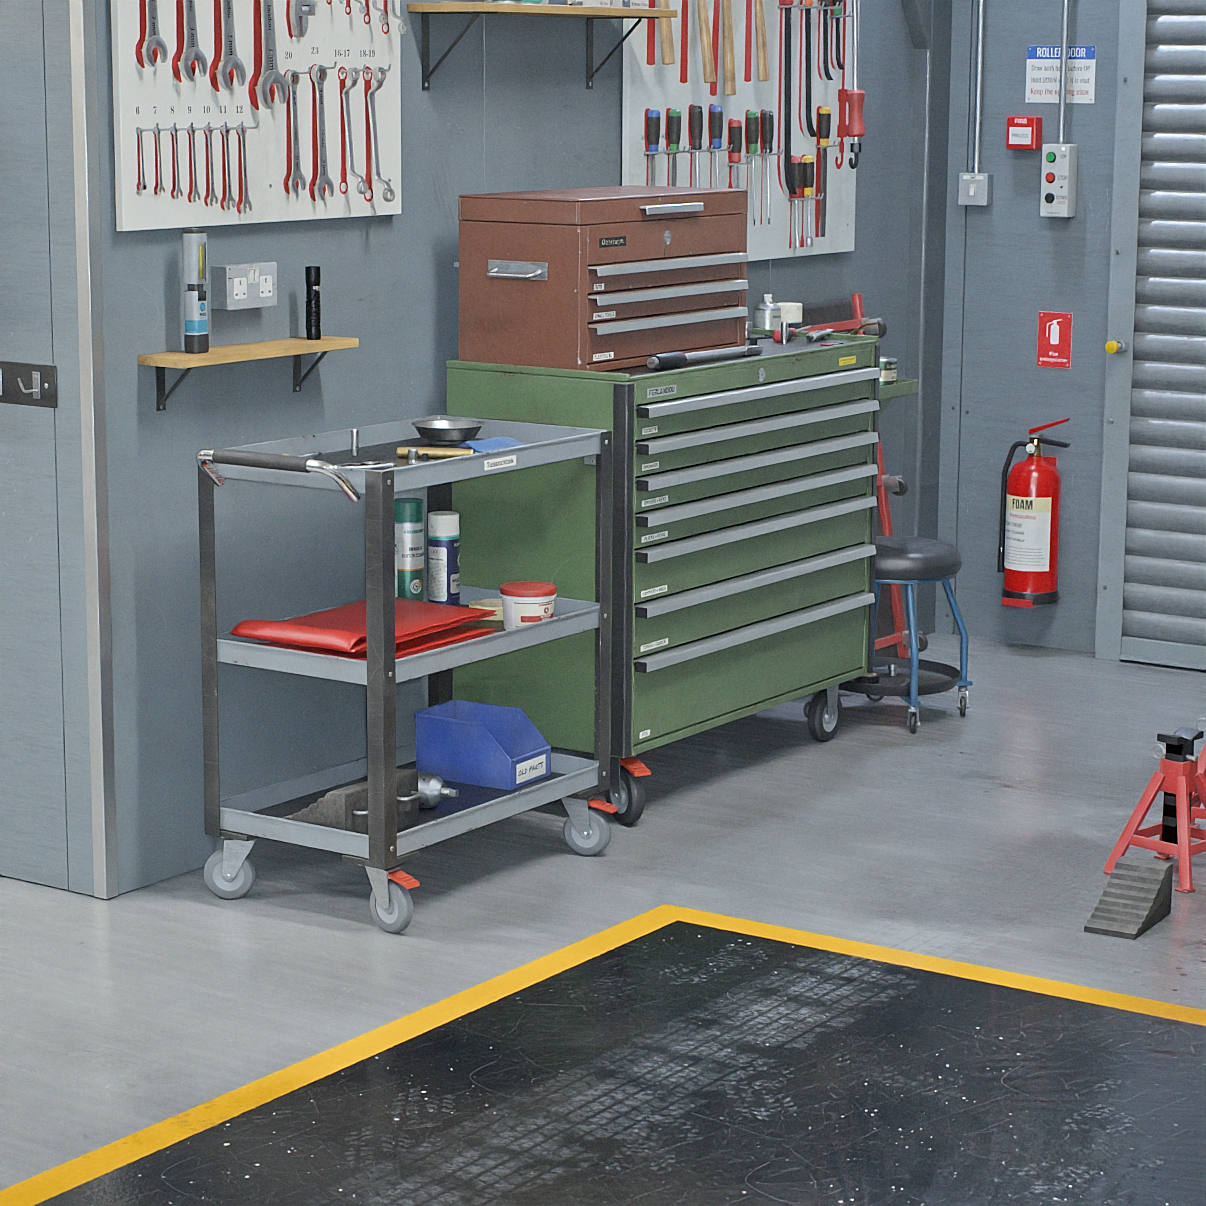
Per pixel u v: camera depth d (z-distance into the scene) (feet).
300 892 18.231
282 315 18.813
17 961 16.796
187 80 17.564
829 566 21.488
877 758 21.861
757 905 18.011
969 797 20.710
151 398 17.866
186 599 18.337
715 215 21.007
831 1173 13.657
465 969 16.701
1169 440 24.976
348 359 19.429
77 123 17.160
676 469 20.800
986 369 26.050
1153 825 18.925
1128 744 22.366
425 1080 14.872
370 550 16.852
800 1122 14.315
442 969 16.698
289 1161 13.764
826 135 24.049
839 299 24.917
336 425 19.399
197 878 18.529
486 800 18.565
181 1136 14.075
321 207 18.869
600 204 19.374
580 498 19.459
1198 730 18.648
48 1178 13.535
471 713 19.486
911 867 18.889
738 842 19.470
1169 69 24.482
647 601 19.688
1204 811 19.361
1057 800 20.641
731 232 20.802
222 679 18.712
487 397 19.771
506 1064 15.118
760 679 21.013
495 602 19.259
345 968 16.705
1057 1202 13.326
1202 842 18.533
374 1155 13.846
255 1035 15.544
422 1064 15.110
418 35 19.675
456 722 18.963
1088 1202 13.328
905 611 26.444
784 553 21.104
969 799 20.654
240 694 18.877
